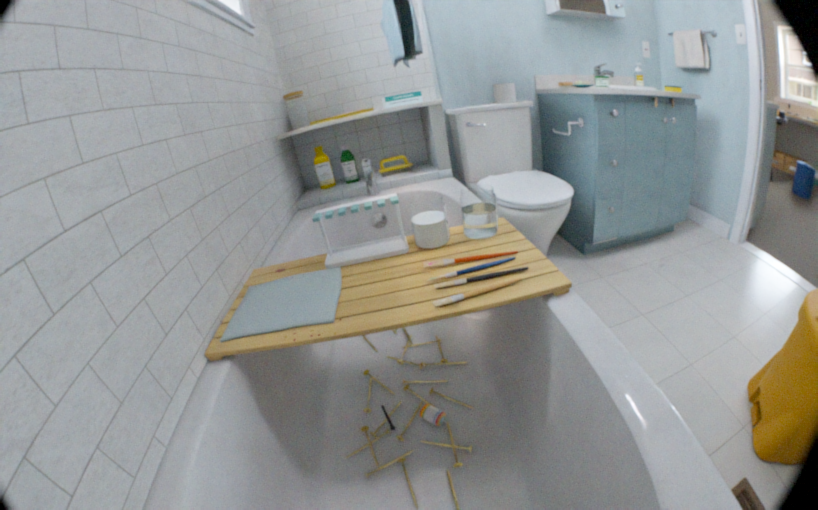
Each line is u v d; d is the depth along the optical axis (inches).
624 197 48.18
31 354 6.86
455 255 25.88
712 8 29.16
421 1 47.87
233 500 13.98
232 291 26.66
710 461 6.89
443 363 34.67
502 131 54.41
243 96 34.91
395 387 33.50
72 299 9.90
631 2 45.65
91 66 10.79
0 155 5.76
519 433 23.83
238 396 19.45
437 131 48.78
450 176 52.53
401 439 26.89
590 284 48.49
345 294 23.84
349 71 54.01
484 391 30.17
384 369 36.28
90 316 10.88
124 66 13.78
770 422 13.44
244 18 33.99
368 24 49.75
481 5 48.72
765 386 16.08
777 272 32.32
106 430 9.72
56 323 8.65
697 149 50.98
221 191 27.53
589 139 45.28
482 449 24.50
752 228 46.84
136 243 15.37
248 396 20.66
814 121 43.46
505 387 28.10
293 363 30.15
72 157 10.35
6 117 5.72
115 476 8.98
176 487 11.04
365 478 24.05
